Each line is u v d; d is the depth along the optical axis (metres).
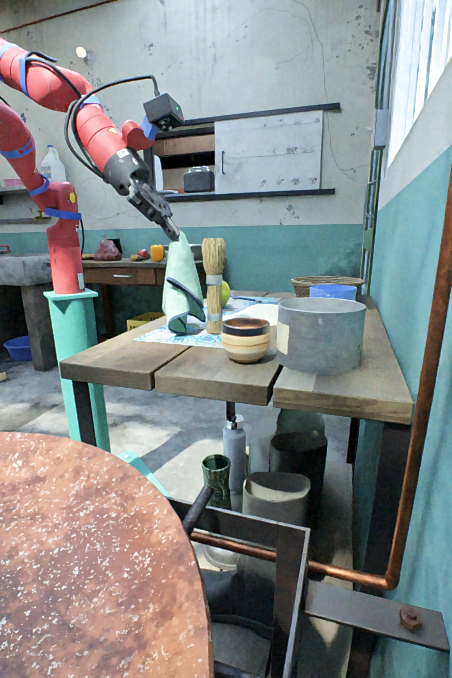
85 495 0.305
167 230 0.653
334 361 0.480
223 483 1.019
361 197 2.327
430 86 0.537
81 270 1.126
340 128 2.253
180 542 0.238
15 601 0.220
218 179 2.564
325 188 2.380
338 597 0.280
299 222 2.492
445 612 0.259
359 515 0.994
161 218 0.647
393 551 0.366
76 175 2.927
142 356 0.569
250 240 2.633
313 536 0.842
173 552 0.232
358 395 0.420
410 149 0.620
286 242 2.557
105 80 2.632
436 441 0.329
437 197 0.400
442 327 0.293
